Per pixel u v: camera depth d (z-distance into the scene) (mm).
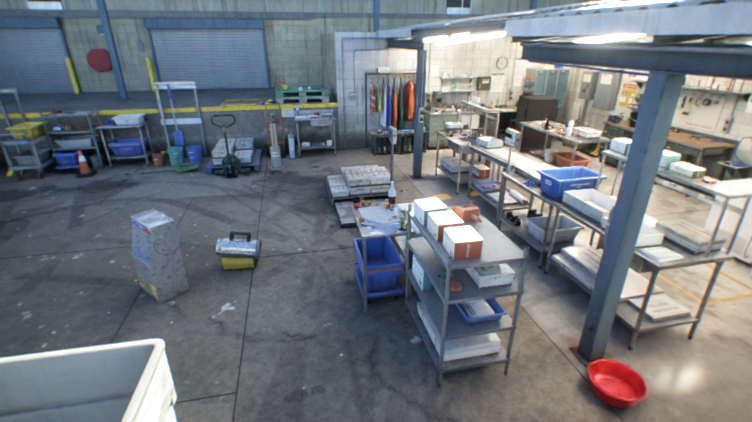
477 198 6630
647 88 2508
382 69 8715
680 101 7273
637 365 3247
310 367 3232
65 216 5982
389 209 4070
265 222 5778
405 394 2986
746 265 4669
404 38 8109
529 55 3796
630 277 3941
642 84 8037
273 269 4603
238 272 4545
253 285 4305
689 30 2056
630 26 2402
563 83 9683
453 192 6889
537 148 8861
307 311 3894
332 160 8703
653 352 3380
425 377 3135
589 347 3229
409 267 3667
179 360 3304
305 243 5185
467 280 2948
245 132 8963
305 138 9305
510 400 2935
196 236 5372
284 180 7483
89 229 5574
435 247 2844
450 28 6712
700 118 6944
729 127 6494
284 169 8111
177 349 3421
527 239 4789
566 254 4304
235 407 2883
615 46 2619
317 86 9698
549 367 3228
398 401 2928
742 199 4620
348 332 3615
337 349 3418
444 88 9406
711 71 2184
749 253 4596
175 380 3111
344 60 8820
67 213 6085
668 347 3435
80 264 4710
